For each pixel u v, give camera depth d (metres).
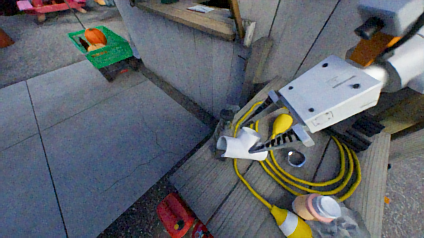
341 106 0.157
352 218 0.302
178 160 1.321
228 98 1.194
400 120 0.423
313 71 0.187
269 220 0.314
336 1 0.441
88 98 1.897
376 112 0.541
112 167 1.282
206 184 0.364
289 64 0.662
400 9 0.096
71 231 0.988
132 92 1.973
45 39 3.238
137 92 1.972
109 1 5.012
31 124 1.613
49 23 3.976
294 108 0.187
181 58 1.343
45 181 1.207
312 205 0.253
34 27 3.763
